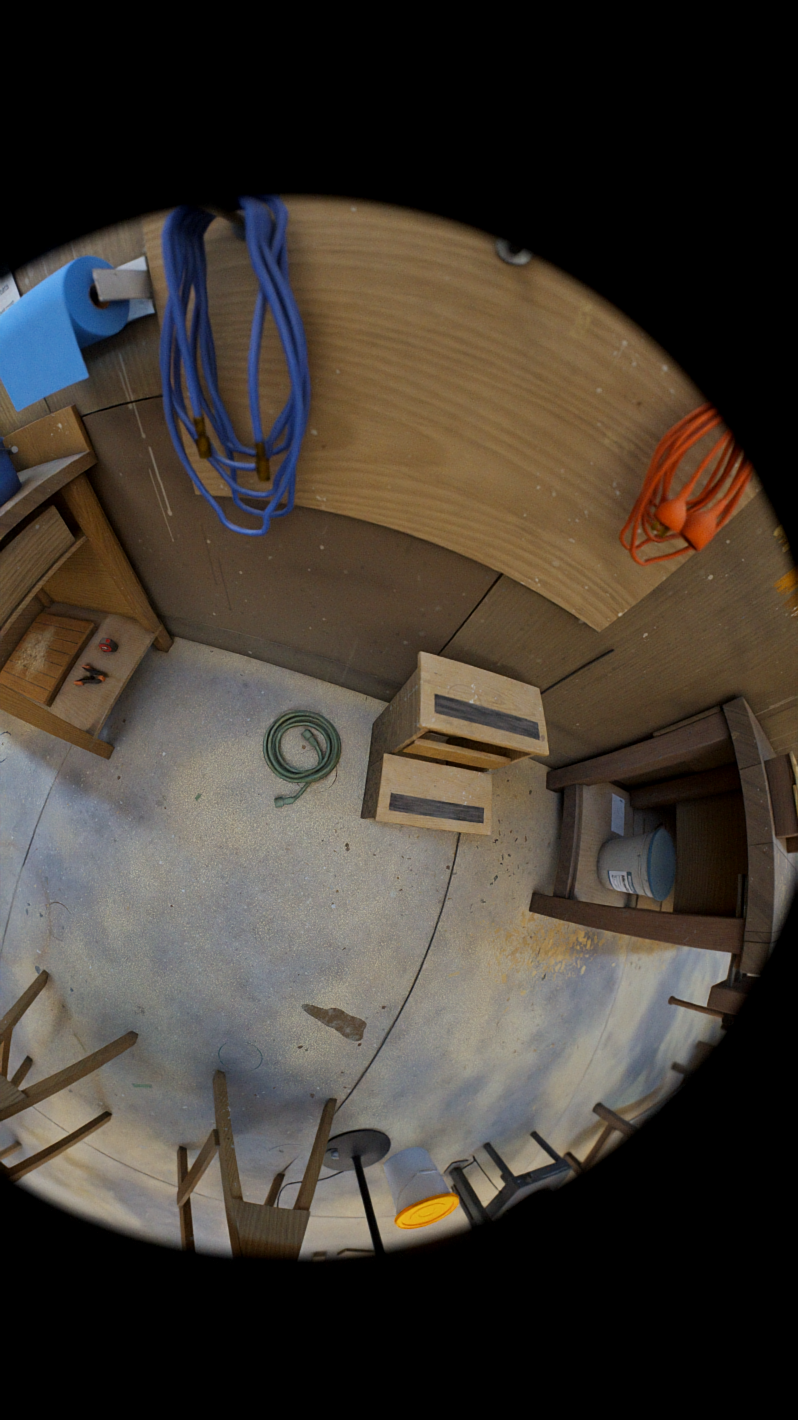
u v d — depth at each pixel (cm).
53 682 90.5
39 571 51.4
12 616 48.4
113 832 90.4
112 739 103.3
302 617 81.8
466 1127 38.9
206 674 114.1
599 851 68.9
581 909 56.0
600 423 11.7
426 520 39.9
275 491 38.8
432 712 56.0
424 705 56.5
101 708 91.9
